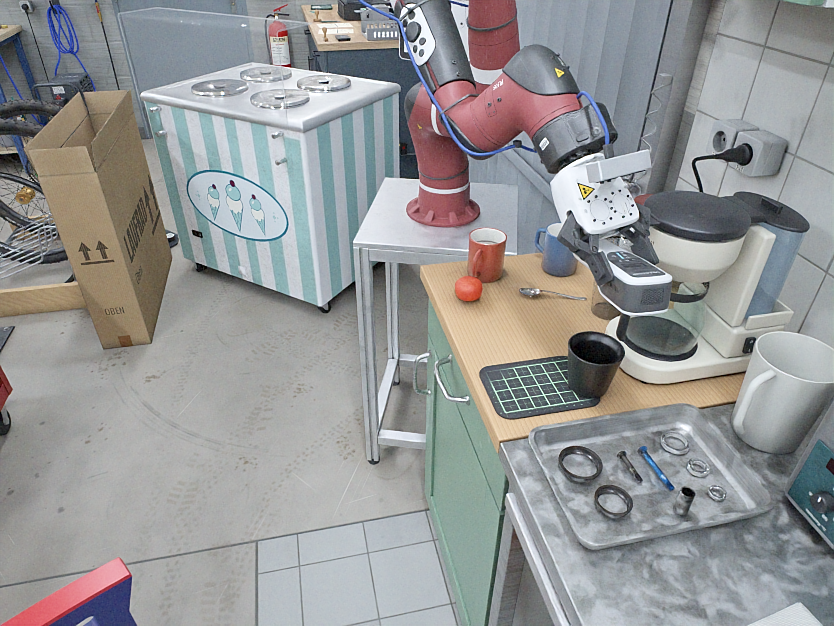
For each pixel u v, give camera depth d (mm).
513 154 2193
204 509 1848
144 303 2511
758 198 956
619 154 1528
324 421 2167
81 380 2349
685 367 972
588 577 706
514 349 1071
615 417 881
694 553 733
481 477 1095
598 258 779
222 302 2816
